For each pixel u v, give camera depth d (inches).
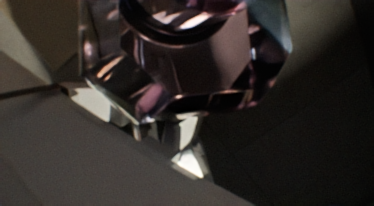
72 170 2.71
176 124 4.59
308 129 47.40
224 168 48.97
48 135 3.08
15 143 2.80
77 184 2.57
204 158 38.73
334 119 47.29
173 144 4.02
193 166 22.07
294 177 53.63
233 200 2.87
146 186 2.78
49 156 2.79
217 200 2.80
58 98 3.82
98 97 5.12
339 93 44.40
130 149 3.23
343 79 43.01
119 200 2.54
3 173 2.49
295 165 51.75
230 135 45.30
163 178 2.93
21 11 11.37
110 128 3.53
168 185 2.86
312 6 35.80
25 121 3.18
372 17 31.66
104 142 3.23
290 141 48.15
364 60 41.67
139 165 3.03
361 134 50.92
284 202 57.66
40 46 12.44
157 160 3.18
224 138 45.44
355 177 58.56
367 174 59.20
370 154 55.17
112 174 2.81
